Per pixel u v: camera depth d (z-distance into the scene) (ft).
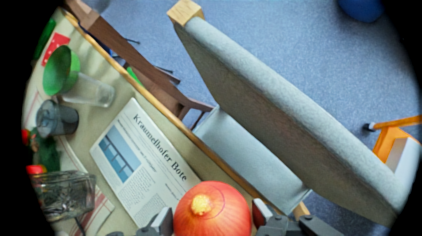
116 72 1.496
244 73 0.636
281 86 0.601
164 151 1.278
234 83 0.701
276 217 0.354
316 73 3.400
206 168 1.221
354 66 3.239
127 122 1.379
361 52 3.227
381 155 2.374
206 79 1.066
